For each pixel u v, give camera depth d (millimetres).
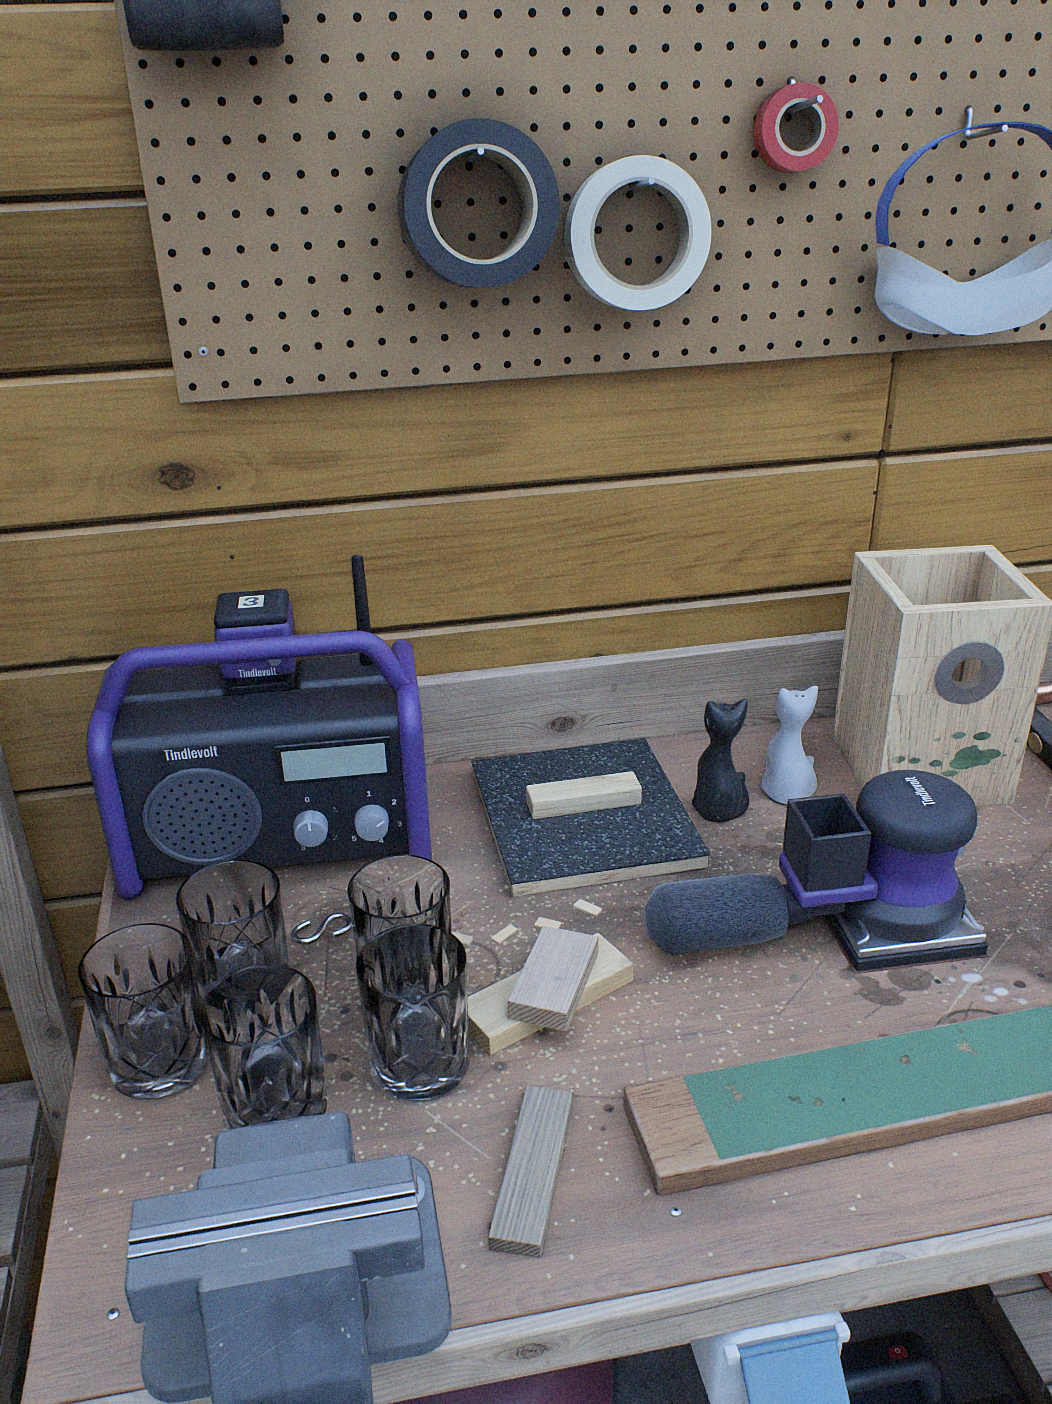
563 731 1224
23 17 871
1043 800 1142
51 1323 713
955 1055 849
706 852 1057
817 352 1080
